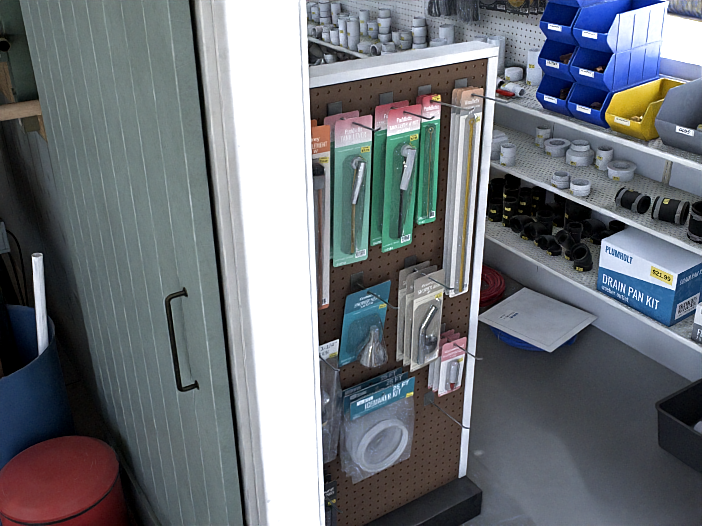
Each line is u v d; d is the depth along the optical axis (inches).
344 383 73.86
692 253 97.44
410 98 64.87
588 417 105.96
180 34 38.45
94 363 85.19
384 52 135.63
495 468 97.29
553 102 104.52
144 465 75.22
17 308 88.47
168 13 37.76
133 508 88.35
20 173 112.39
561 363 117.41
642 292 99.16
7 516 71.14
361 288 70.26
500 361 118.09
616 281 102.40
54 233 99.99
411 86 64.44
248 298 46.62
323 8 162.99
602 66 100.44
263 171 43.74
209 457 53.12
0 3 78.48
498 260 143.44
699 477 95.42
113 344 72.62
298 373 51.25
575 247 110.60
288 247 46.77
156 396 62.50
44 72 67.12
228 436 50.49
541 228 115.09
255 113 42.05
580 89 102.53
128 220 55.26
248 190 43.69
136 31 42.61
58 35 58.93
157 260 51.39
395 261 71.27
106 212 60.64
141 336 61.47
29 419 80.01
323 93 60.05
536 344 117.44
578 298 128.27
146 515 78.53
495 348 121.26
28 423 80.03
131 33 43.46
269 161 43.70
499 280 137.08
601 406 108.05
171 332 48.05
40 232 110.60
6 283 95.32
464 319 79.86
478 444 101.33
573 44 100.17
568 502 91.98
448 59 65.26
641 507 91.12
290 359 50.38
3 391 76.70
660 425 98.61
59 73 62.09
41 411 81.19
